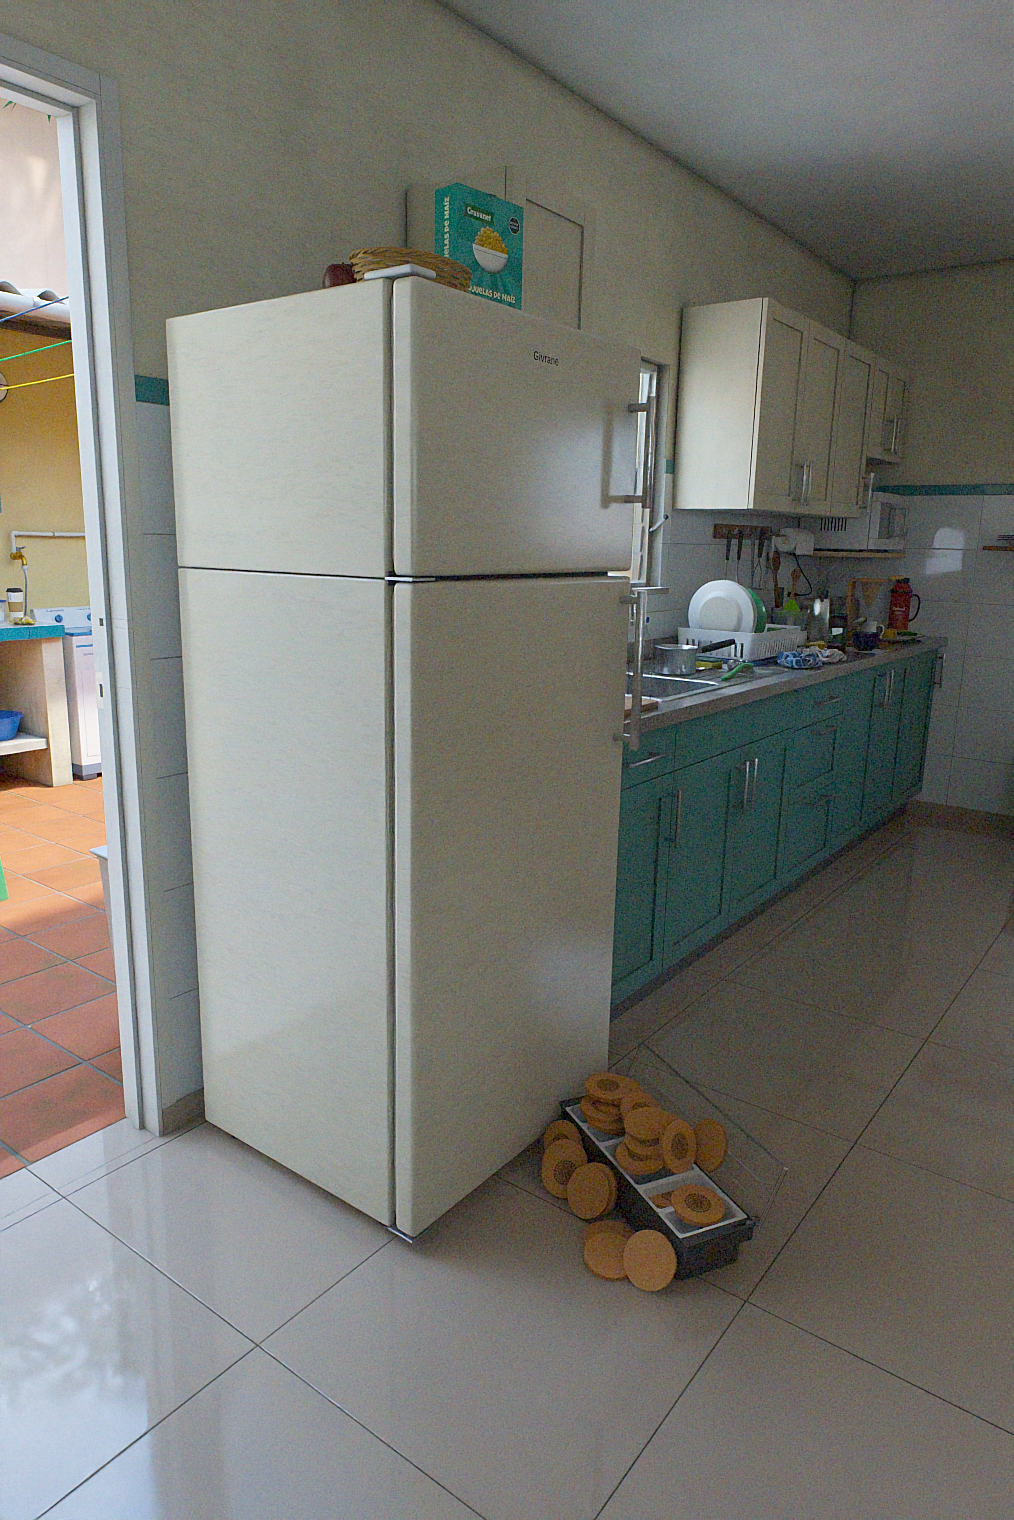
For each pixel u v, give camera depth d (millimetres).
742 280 3886
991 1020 2835
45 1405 1525
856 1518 1374
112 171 1802
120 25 1788
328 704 1747
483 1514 1369
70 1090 2382
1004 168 3363
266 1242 1885
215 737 1962
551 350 1779
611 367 1943
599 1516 1370
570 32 2523
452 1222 1951
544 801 1978
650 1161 1950
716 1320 1719
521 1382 1585
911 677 4534
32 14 1667
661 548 3667
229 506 1824
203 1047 2167
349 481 1630
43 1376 1577
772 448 3574
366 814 1733
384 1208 1877
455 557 1650
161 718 2059
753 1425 1516
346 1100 1895
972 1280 1826
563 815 2043
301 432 1680
